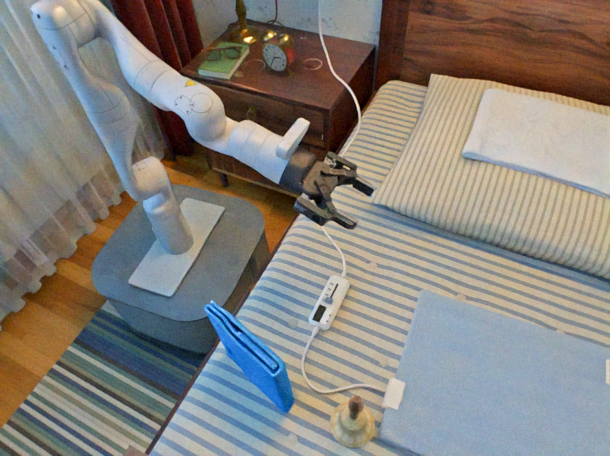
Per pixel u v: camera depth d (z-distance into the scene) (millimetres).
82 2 732
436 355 842
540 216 930
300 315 941
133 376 1385
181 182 1927
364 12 1435
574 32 1148
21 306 1527
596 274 932
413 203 1009
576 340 849
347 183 760
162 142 1995
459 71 1379
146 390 1355
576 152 978
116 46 742
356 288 968
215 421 804
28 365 1428
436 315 896
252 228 1358
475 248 1020
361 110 1584
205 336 1268
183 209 1407
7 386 1387
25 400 1351
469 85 1211
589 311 905
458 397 794
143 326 1346
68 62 768
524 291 943
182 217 1224
